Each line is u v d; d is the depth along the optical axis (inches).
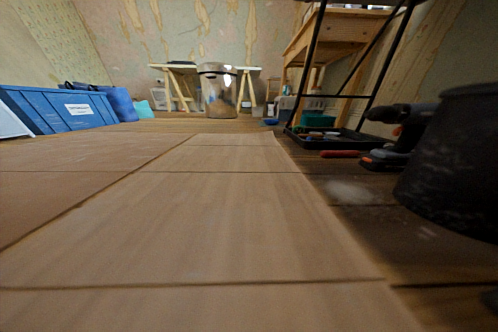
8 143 25.23
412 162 10.85
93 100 40.74
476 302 5.94
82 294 5.83
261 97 121.56
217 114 67.73
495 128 6.61
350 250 7.84
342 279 6.55
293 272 6.76
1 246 7.64
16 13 65.40
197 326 5.07
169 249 7.68
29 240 8.00
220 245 7.95
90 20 91.43
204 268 6.84
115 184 13.67
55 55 78.67
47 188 12.64
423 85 27.88
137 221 9.41
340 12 31.53
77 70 88.85
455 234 9.10
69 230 8.66
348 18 33.13
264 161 19.55
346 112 45.83
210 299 5.77
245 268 6.88
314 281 6.53
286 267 6.96
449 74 24.30
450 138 8.17
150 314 5.33
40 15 72.94
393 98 33.62
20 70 66.61
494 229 7.97
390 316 5.41
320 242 8.25
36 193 11.95
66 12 83.38
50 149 22.33
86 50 93.79
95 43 98.09
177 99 113.53
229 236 8.50
